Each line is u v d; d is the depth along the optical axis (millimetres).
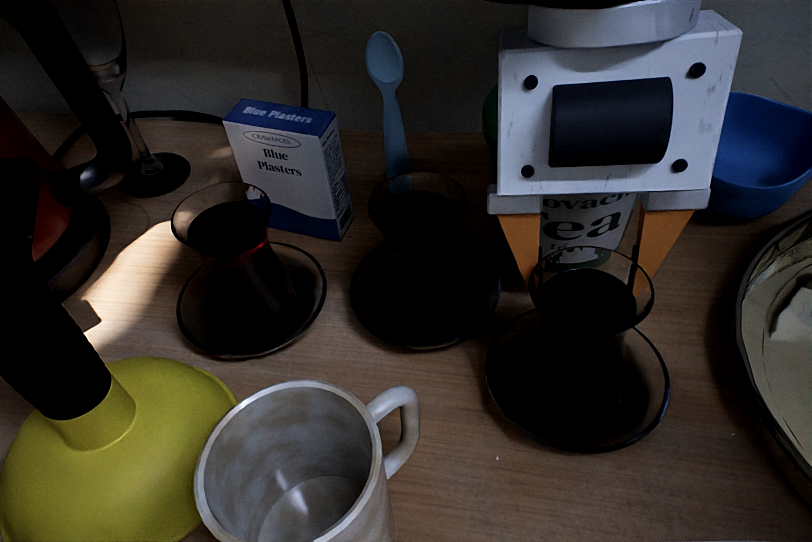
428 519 368
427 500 375
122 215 565
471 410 410
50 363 316
